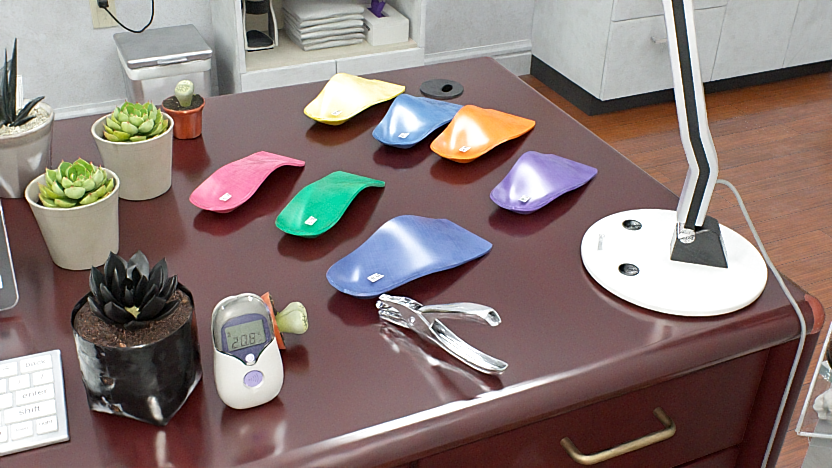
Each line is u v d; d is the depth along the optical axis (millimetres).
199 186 1058
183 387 756
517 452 869
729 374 952
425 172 1137
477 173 1138
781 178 2768
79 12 2642
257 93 1325
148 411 745
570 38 3111
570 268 967
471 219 1046
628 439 935
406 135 1205
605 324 888
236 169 1103
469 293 925
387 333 868
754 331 897
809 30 3258
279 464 729
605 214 1062
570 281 947
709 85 3273
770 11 3132
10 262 878
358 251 949
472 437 791
